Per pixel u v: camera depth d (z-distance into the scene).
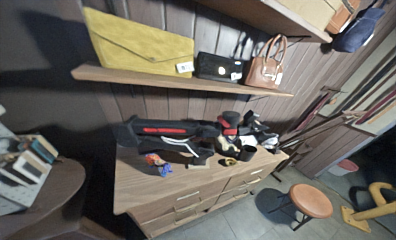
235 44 0.585
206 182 0.526
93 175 0.606
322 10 0.453
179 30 0.465
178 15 0.437
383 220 1.444
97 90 0.485
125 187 0.443
